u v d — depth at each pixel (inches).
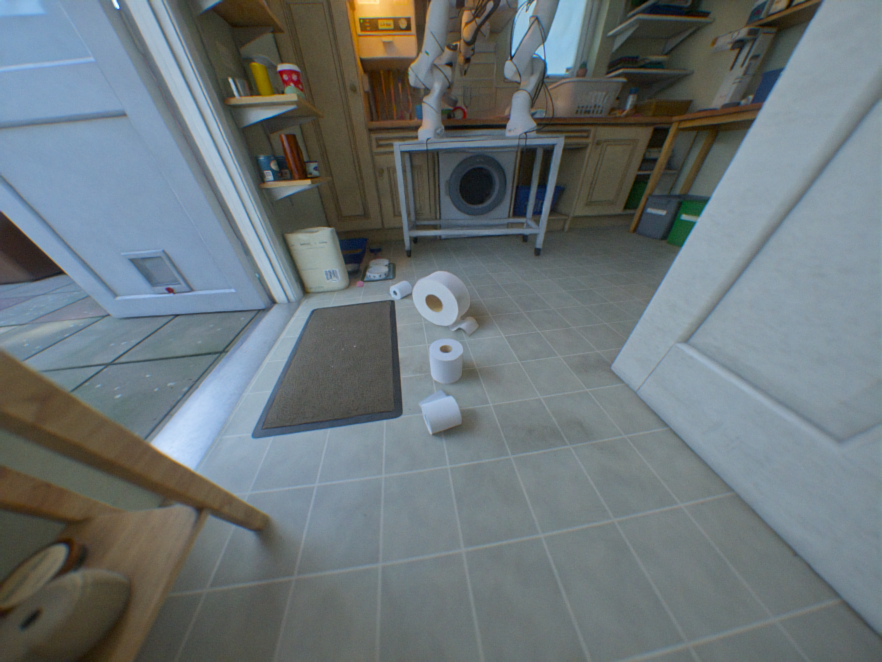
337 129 60.42
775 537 15.67
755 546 15.39
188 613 14.14
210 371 32.94
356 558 16.20
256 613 14.11
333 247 47.50
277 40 49.53
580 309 42.04
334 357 34.09
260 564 16.04
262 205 39.02
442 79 49.24
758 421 16.28
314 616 13.96
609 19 68.30
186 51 26.75
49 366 35.25
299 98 33.34
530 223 68.98
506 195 75.43
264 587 15.08
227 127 32.18
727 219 16.76
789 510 15.04
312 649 12.90
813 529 14.04
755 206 15.22
